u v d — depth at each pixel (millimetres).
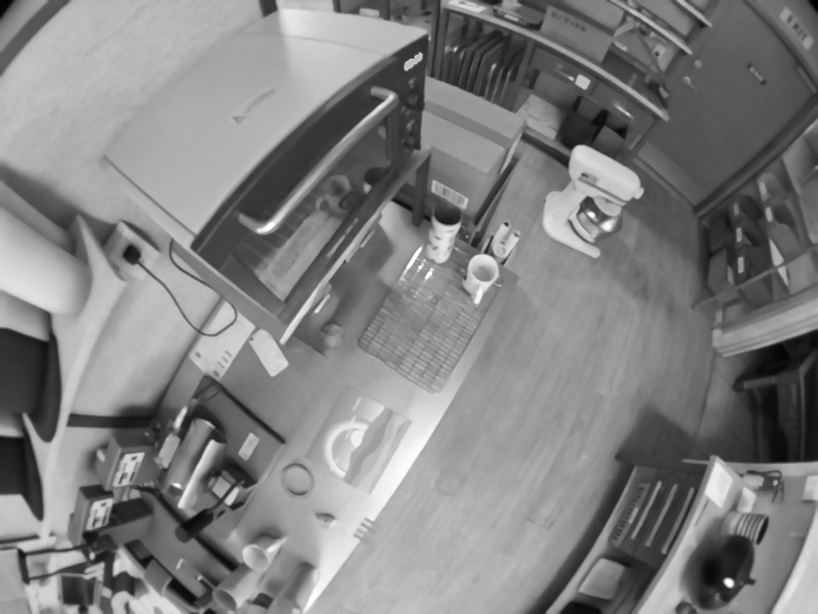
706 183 1791
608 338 1726
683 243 1970
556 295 1780
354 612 1261
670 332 1757
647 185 2099
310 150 313
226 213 257
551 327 1728
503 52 1851
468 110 828
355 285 900
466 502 1470
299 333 858
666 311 1796
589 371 1670
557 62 1336
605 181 1378
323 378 830
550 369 1666
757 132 1006
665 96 1184
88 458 503
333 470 768
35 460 192
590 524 1430
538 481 1504
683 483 911
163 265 599
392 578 1339
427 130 796
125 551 547
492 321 888
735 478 750
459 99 842
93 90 211
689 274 1895
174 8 231
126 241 420
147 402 726
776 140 868
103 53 179
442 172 852
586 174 1398
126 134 292
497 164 780
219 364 823
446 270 922
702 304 1693
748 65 659
